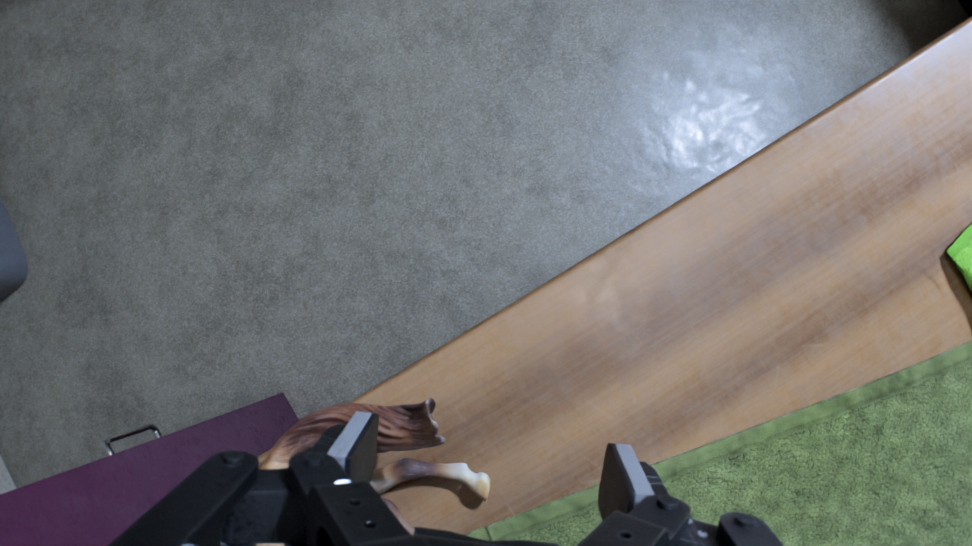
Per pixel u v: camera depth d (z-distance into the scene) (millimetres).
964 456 311
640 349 329
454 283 1261
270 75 1308
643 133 1254
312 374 1269
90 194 1321
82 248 1315
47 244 1322
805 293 325
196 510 118
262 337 1279
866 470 314
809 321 324
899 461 313
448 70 1284
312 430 294
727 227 329
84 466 664
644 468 182
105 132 1326
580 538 321
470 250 1262
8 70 1354
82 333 1305
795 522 315
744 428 323
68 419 1297
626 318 330
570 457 328
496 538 324
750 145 1240
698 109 1250
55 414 1300
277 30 1312
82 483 646
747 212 329
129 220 1311
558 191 1258
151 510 115
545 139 1265
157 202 1309
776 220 328
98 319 1304
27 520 548
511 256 1257
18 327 1317
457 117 1278
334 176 1287
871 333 321
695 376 326
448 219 1268
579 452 328
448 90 1282
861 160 326
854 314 323
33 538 542
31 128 1340
